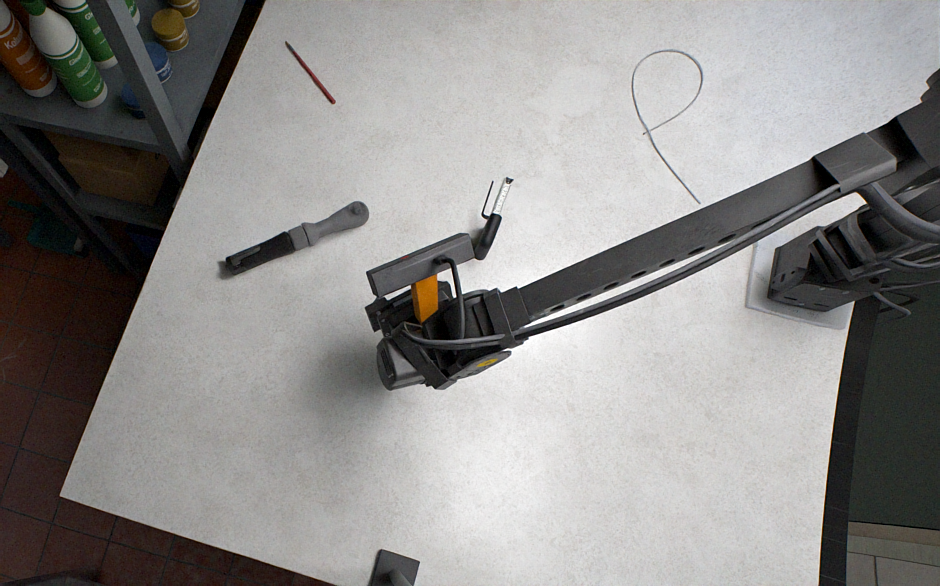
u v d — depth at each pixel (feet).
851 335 2.841
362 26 3.250
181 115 3.343
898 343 4.503
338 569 2.598
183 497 2.671
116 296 6.070
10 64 3.144
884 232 2.295
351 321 2.856
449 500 2.663
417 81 3.163
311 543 2.623
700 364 2.801
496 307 1.798
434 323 2.039
